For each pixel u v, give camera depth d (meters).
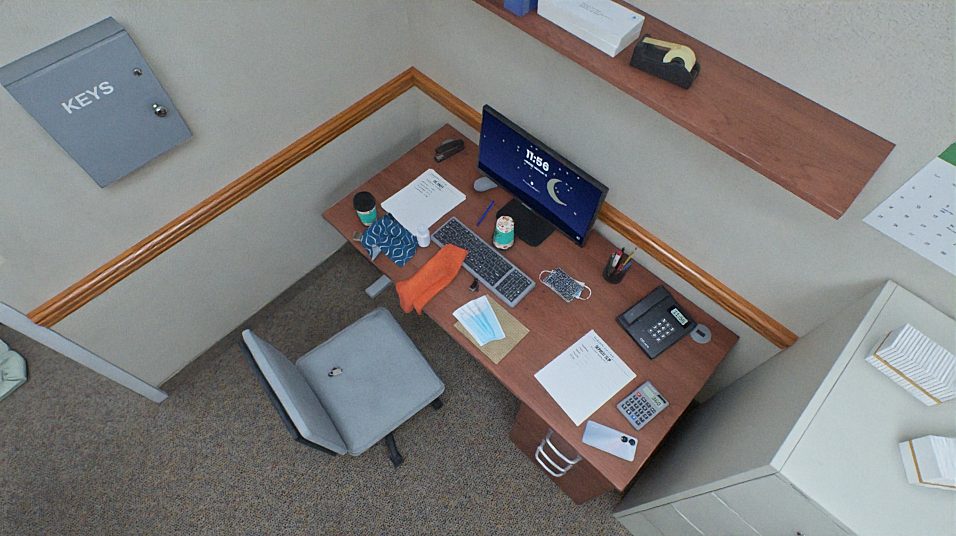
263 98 1.812
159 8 1.390
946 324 1.231
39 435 2.355
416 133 2.615
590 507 2.231
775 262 1.533
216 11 1.505
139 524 2.180
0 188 1.380
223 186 1.925
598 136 1.727
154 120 1.478
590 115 1.692
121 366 2.121
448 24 1.916
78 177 1.513
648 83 1.184
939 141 1.042
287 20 1.691
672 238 1.785
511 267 1.938
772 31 1.135
